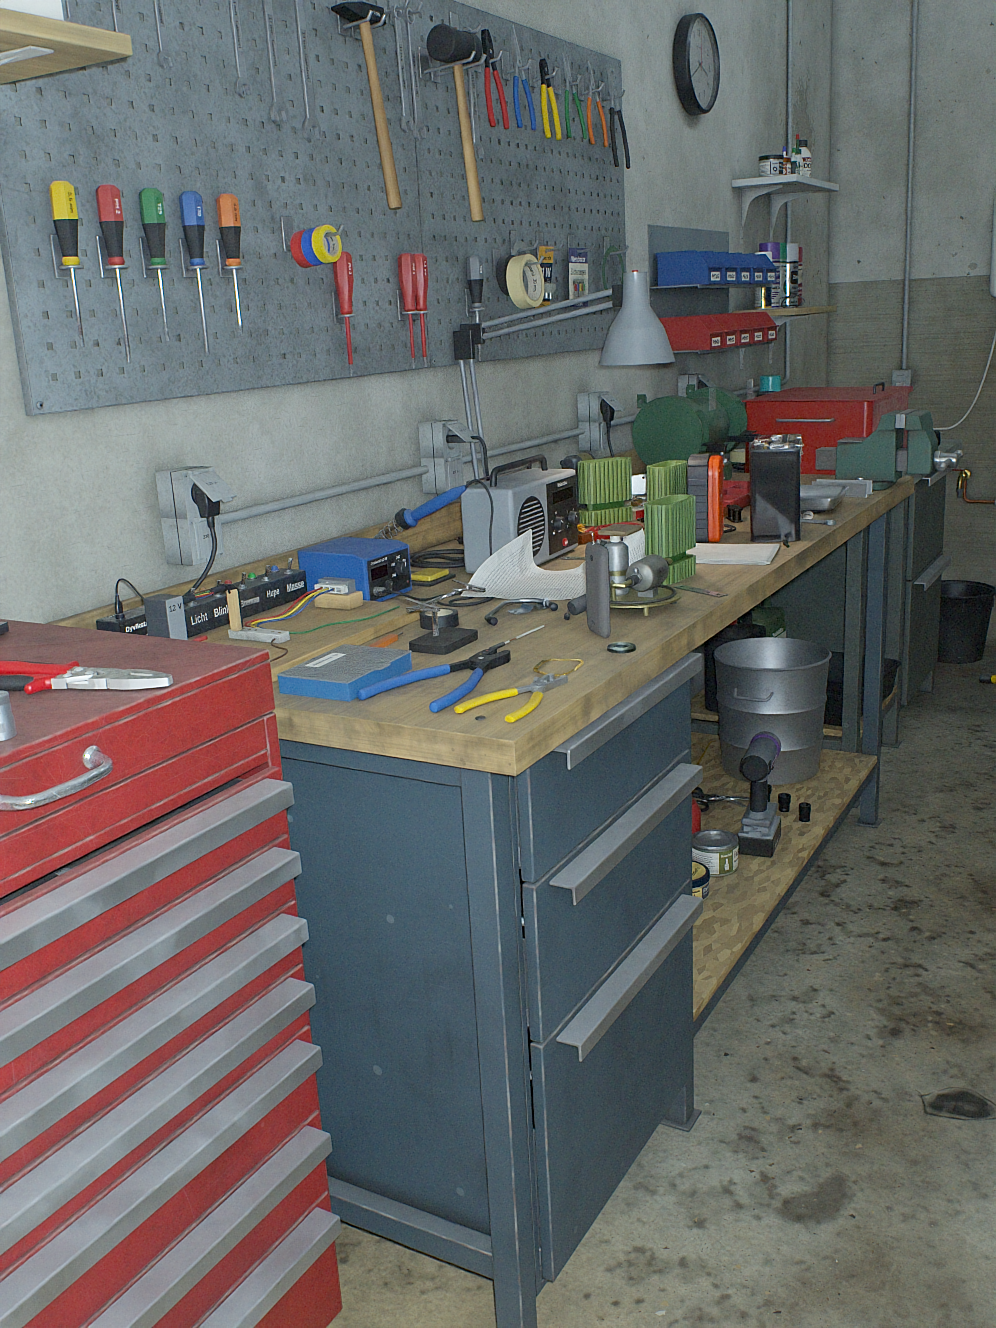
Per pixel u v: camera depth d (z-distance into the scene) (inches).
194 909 45.52
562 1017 59.34
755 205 150.25
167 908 45.48
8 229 57.32
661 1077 72.64
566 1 103.63
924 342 177.38
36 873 40.82
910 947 100.40
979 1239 68.89
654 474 91.91
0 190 56.73
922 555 145.28
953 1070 84.17
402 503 89.20
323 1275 56.66
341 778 58.61
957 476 180.12
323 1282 56.71
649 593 69.30
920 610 147.37
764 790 100.10
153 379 66.23
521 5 97.23
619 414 120.82
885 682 136.43
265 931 50.01
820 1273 67.14
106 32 46.61
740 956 87.55
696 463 86.56
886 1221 70.68
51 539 61.93
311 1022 64.33
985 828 121.84
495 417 99.74
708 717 136.15
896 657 142.03
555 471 85.49
